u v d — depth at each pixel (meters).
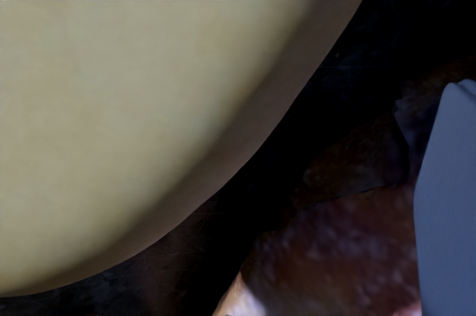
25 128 0.139
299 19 0.133
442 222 0.078
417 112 0.229
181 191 0.148
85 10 0.130
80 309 0.276
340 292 0.230
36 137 0.140
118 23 0.131
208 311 0.299
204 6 0.129
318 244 0.231
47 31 0.132
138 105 0.137
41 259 0.152
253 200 0.268
